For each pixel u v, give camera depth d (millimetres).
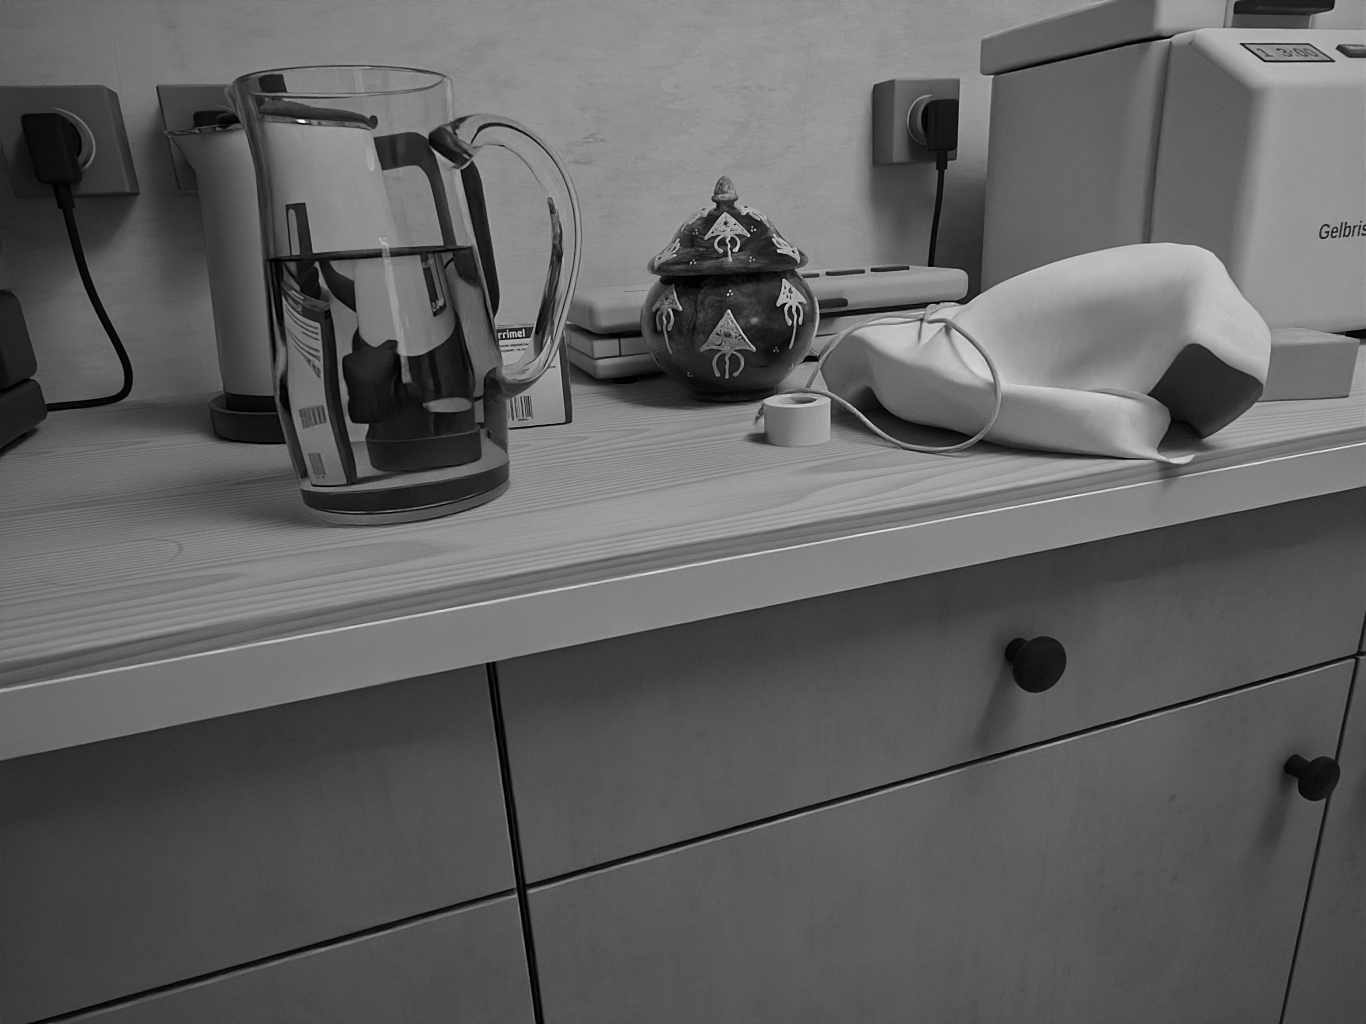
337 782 417
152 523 485
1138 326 544
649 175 953
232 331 646
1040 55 869
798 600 473
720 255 650
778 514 448
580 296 820
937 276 871
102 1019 412
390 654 385
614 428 641
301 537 451
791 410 561
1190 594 573
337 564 413
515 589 397
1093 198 835
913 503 456
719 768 488
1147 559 551
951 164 1067
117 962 406
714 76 946
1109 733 585
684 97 942
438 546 429
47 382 826
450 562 408
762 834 511
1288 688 634
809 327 685
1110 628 557
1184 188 751
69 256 804
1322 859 712
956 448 526
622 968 505
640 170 949
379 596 378
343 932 440
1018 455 525
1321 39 746
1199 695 604
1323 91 693
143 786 388
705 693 471
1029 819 583
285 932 430
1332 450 547
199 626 358
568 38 889
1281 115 687
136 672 353
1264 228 713
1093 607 547
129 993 412
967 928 593
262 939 427
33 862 381
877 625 496
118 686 352
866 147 1025
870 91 1008
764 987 547
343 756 414
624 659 449
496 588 394
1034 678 512
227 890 414
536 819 458
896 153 991
